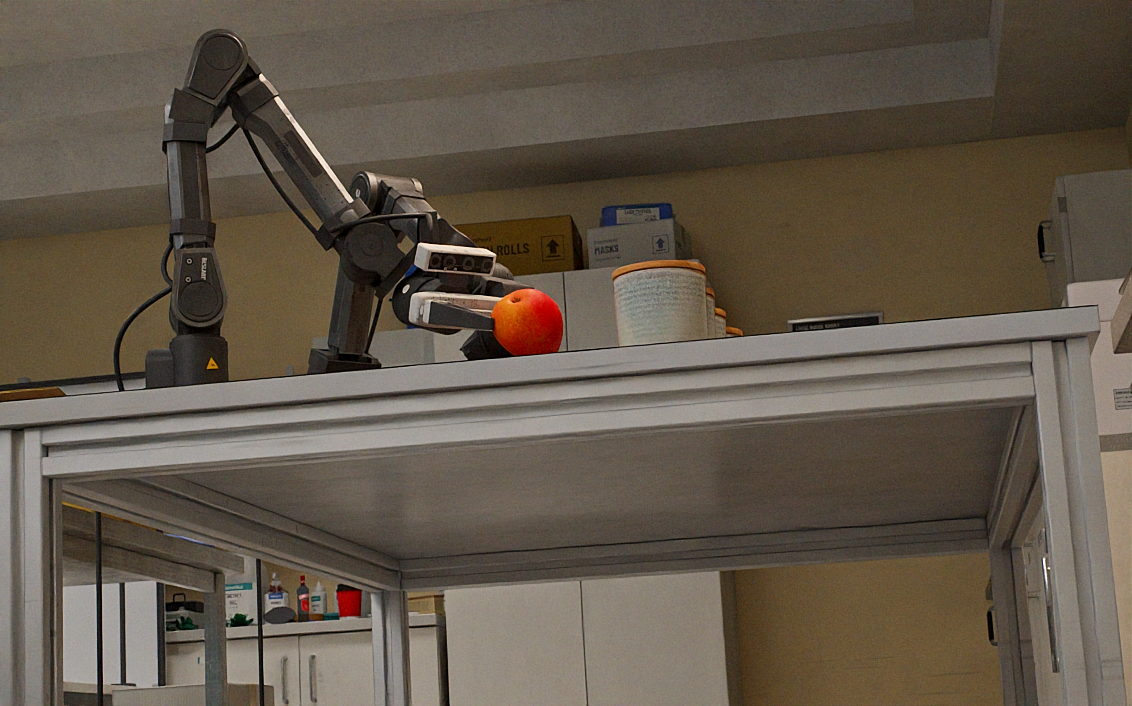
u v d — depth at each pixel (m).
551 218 6.974
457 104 7.054
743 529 3.020
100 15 6.705
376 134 7.087
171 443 1.878
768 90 6.865
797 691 6.979
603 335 6.756
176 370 2.267
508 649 6.621
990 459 2.436
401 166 7.148
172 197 2.309
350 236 2.325
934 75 6.772
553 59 6.766
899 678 6.926
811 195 7.285
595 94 6.971
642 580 6.585
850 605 7.000
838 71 6.833
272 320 7.563
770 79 6.870
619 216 6.972
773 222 7.292
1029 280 7.092
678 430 1.816
